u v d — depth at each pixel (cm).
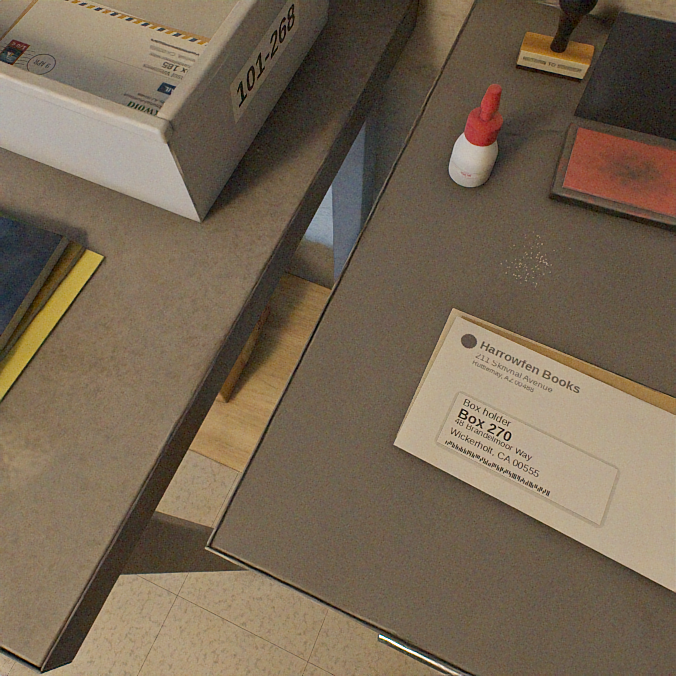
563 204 43.5
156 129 32.6
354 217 83.4
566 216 43.0
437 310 39.9
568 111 47.3
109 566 36.4
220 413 108.6
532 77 48.9
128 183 44.0
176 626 113.7
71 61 51.3
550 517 33.7
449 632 31.8
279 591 116.0
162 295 42.8
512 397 36.7
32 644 33.5
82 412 39.2
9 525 36.2
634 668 31.1
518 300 40.2
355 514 34.3
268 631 113.2
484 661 31.2
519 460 35.0
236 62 39.7
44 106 37.6
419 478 35.2
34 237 43.0
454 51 50.2
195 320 41.9
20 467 37.7
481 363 37.7
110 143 38.6
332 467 35.5
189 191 40.9
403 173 44.8
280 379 111.3
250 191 46.7
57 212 46.0
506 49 50.2
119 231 45.2
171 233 45.1
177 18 54.5
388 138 77.2
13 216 44.9
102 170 43.8
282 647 112.0
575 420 36.1
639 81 42.5
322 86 51.4
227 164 45.6
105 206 46.2
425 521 34.2
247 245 44.6
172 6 55.2
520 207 43.4
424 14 59.0
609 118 44.7
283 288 119.6
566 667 31.1
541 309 39.9
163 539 52.2
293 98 50.8
